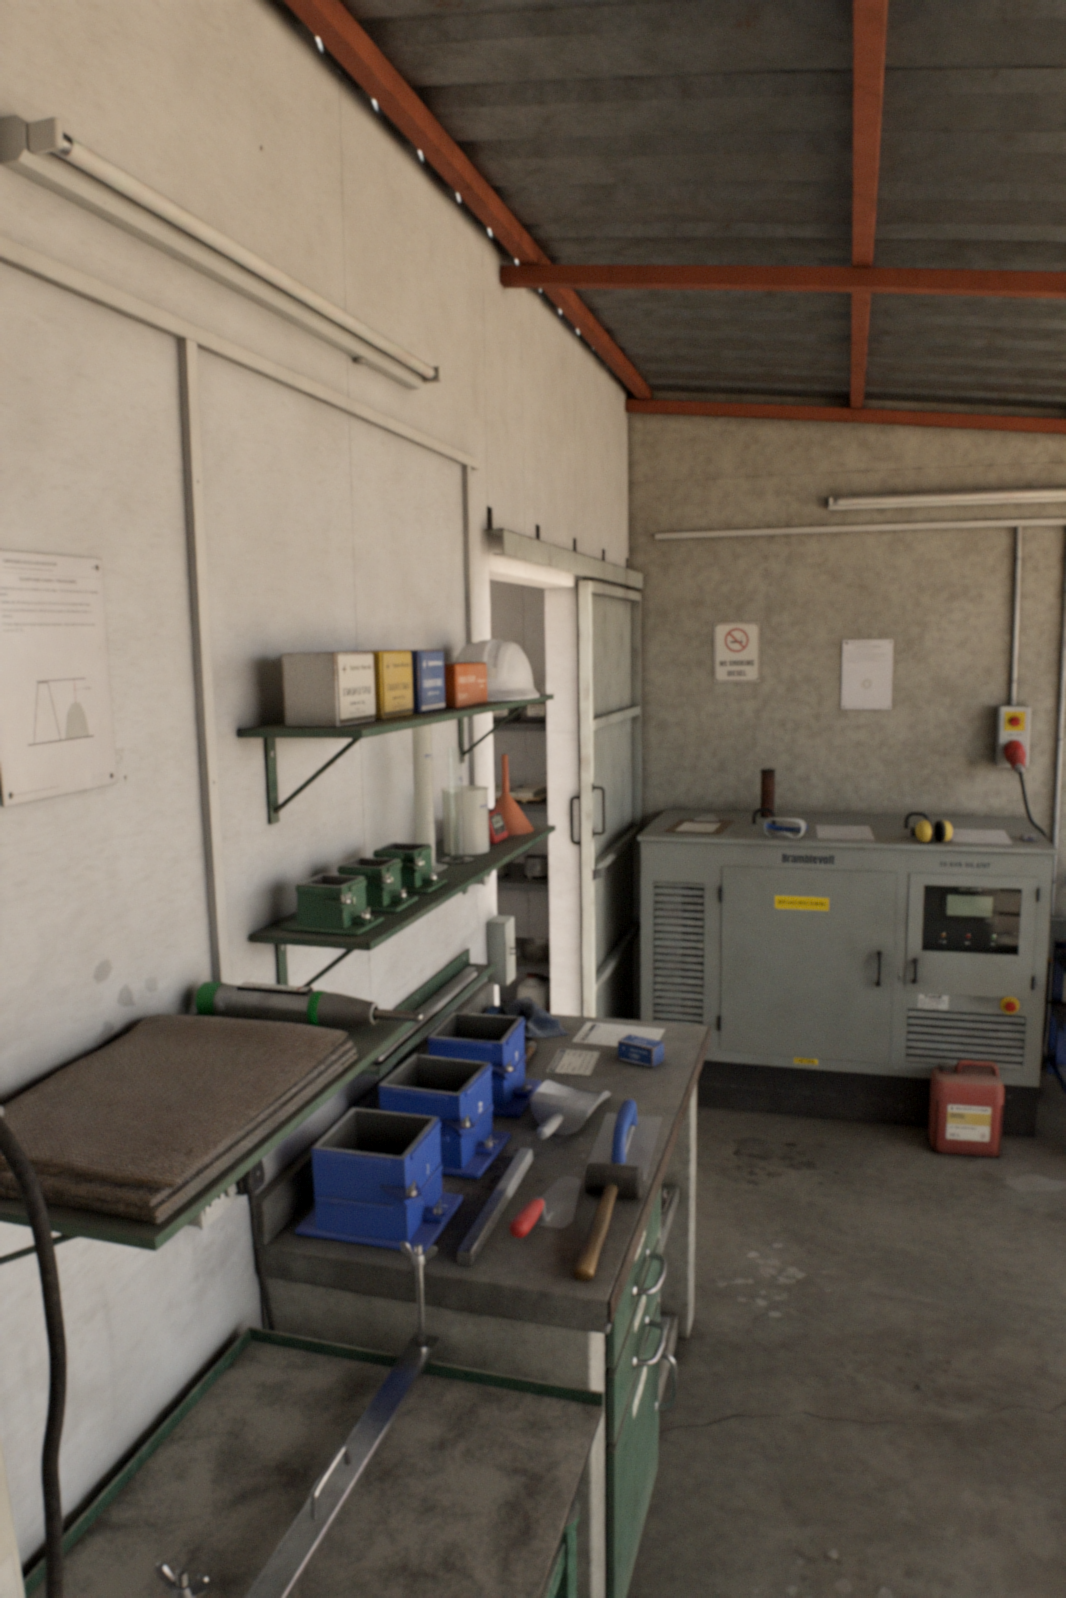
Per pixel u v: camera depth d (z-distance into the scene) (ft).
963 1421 8.167
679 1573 6.855
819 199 7.903
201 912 5.397
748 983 13.684
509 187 8.443
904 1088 13.319
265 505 5.892
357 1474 4.607
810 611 15.072
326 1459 4.842
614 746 14.723
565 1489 4.644
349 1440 4.815
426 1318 5.697
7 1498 3.233
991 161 6.948
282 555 6.088
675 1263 9.243
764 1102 13.856
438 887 6.892
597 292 10.821
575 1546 5.193
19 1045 4.184
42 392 4.209
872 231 8.012
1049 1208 11.284
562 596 12.782
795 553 15.018
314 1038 4.549
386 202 7.288
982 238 8.330
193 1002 5.342
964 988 12.933
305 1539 4.246
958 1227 10.986
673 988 13.996
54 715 4.318
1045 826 14.583
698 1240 10.905
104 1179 3.423
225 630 5.546
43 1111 3.896
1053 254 8.469
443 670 7.052
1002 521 14.152
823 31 5.616
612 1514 5.936
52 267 4.157
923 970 13.042
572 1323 5.415
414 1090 6.695
